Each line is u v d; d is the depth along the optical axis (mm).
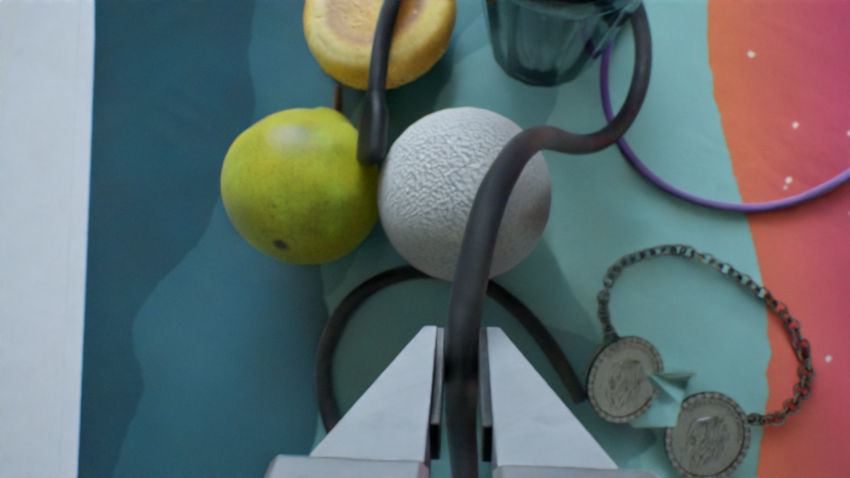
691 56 259
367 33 237
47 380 286
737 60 256
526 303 258
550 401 103
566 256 257
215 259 278
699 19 260
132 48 295
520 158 137
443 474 255
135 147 289
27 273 293
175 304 279
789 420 239
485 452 105
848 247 243
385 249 268
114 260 285
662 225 253
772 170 250
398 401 104
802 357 241
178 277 280
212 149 284
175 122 288
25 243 295
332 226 215
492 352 120
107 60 297
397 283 266
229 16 289
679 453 236
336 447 92
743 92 255
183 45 292
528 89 267
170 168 286
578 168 261
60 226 293
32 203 296
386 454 91
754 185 250
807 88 251
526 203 199
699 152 254
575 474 82
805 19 254
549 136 161
